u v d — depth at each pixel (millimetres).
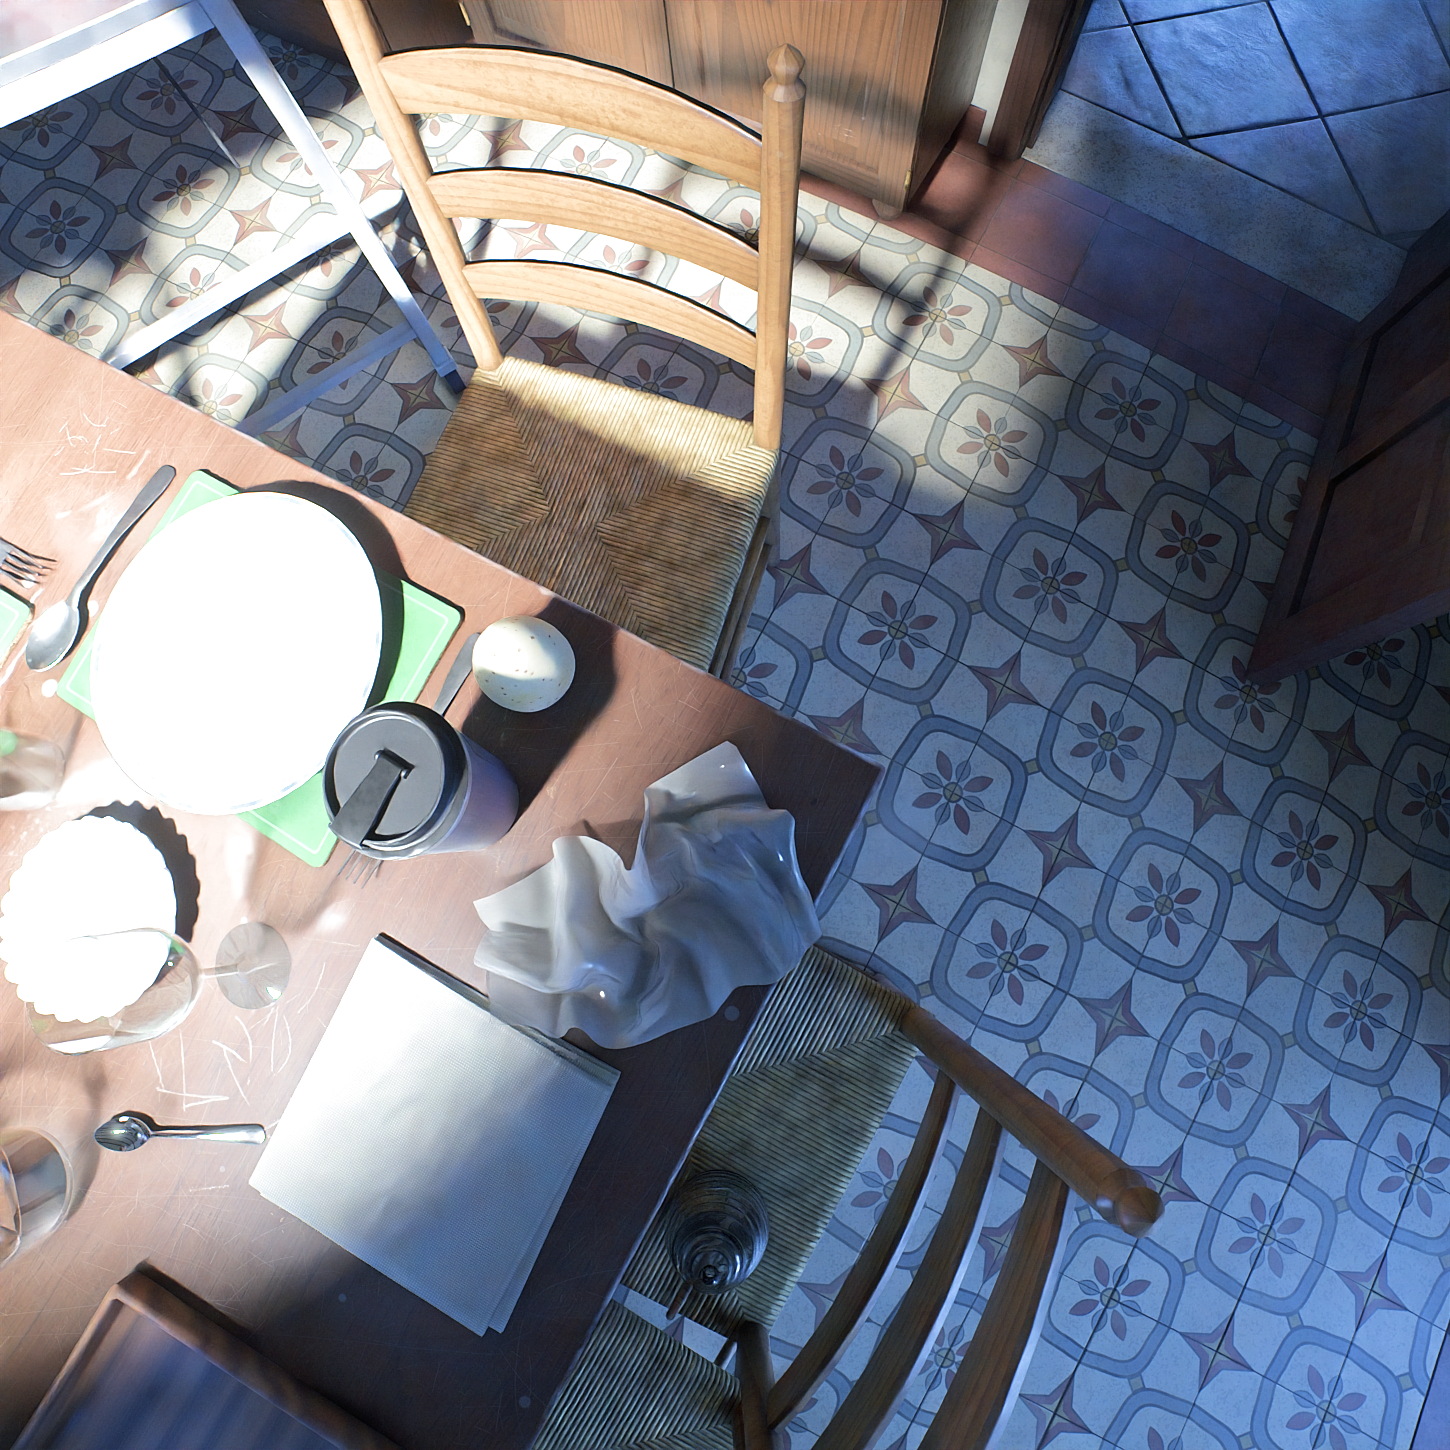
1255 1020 1286
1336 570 1197
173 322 1288
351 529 626
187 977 568
